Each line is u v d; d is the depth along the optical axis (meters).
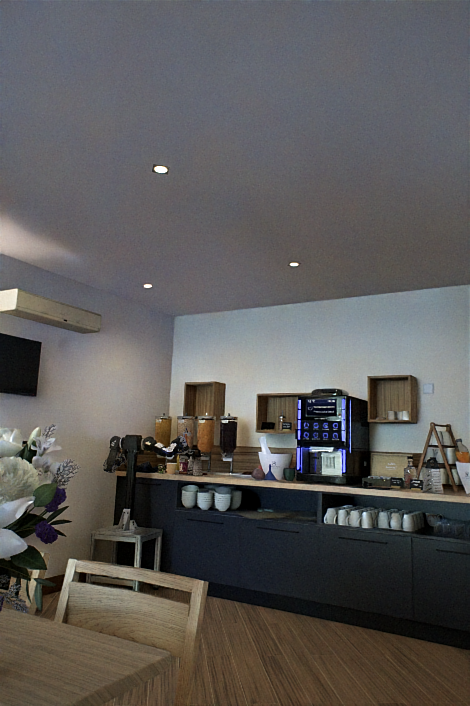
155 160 2.730
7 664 1.069
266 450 4.711
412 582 3.682
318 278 4.486
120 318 5.263
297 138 2.492
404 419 4.417
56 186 3.052
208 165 2.757
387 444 4.625
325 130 2.424
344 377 4.909
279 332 5.313
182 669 1.351
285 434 5.109
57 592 4.441
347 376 4.896
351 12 1.782
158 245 3.882
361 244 3.723
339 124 2.377
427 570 3.645
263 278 4.539
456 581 3.551
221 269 4.350
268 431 4.979
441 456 4.154
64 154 2.712
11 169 2.885
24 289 4.346
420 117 2.312
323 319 5.102
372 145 2.529
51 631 1.257
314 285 4.679
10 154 2.736
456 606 3.529
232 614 4.009
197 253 4.011
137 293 5.135
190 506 4.704
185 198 3.132
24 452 1.103
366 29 1.849
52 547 4.447
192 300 5.306
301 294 4.963
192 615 1.390
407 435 4.555
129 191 3.074
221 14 1.807
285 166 2.739
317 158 2.655
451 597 3.551
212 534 4.497
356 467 4.341
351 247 3.783
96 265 4.373
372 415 4.599
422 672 3.108
